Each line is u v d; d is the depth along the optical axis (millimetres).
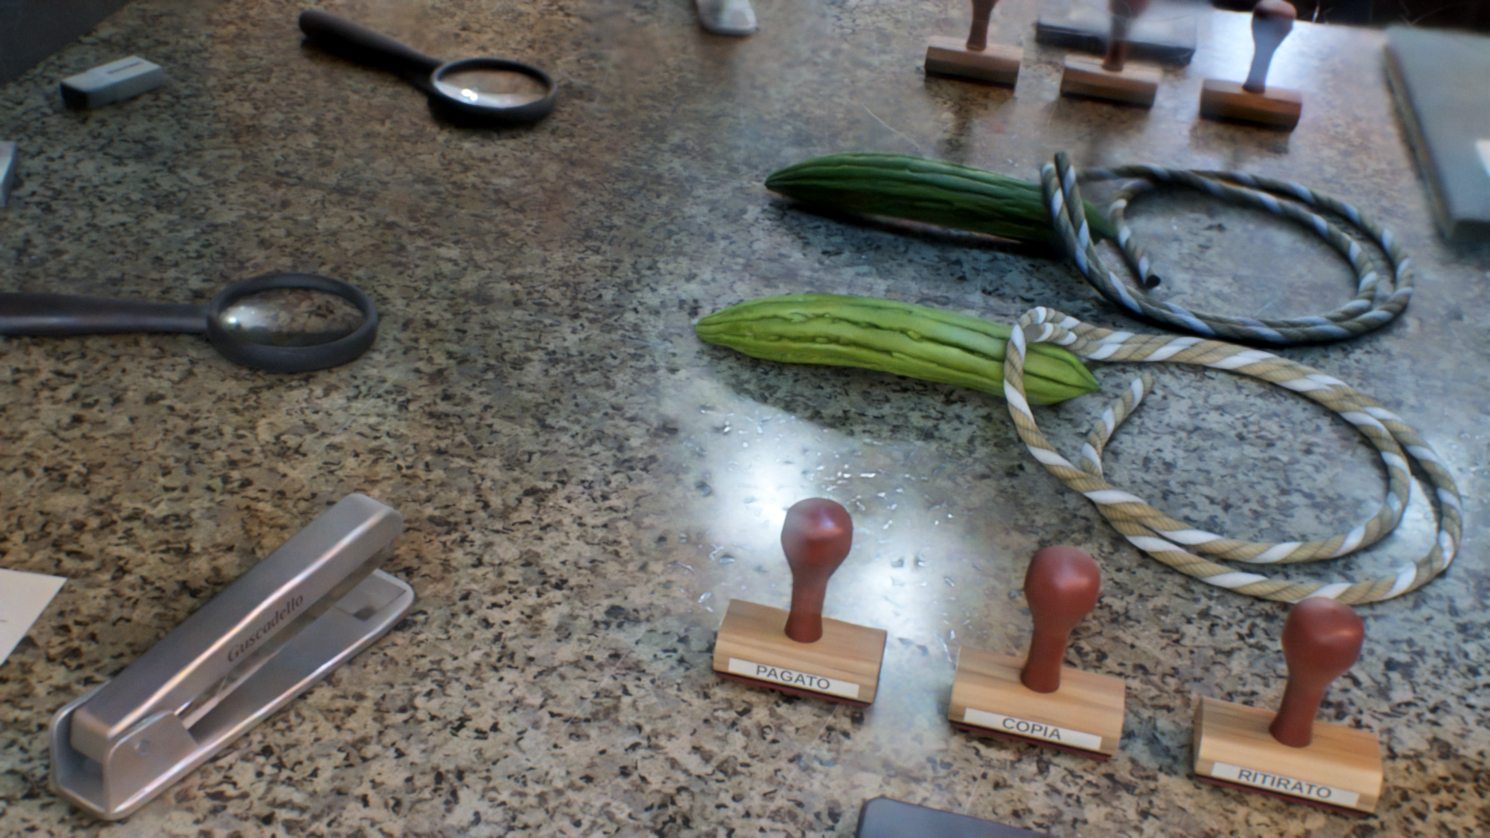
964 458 845
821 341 881
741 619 701
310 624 678
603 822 634
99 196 978
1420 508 845
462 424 831
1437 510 845
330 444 808
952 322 877
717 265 981
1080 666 728
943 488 823
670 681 697
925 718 693
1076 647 737
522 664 698
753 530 783
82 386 829
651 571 753
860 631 701
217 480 779
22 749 641
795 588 684
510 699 681
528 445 821
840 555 666
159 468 782
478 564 747
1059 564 653
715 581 751
